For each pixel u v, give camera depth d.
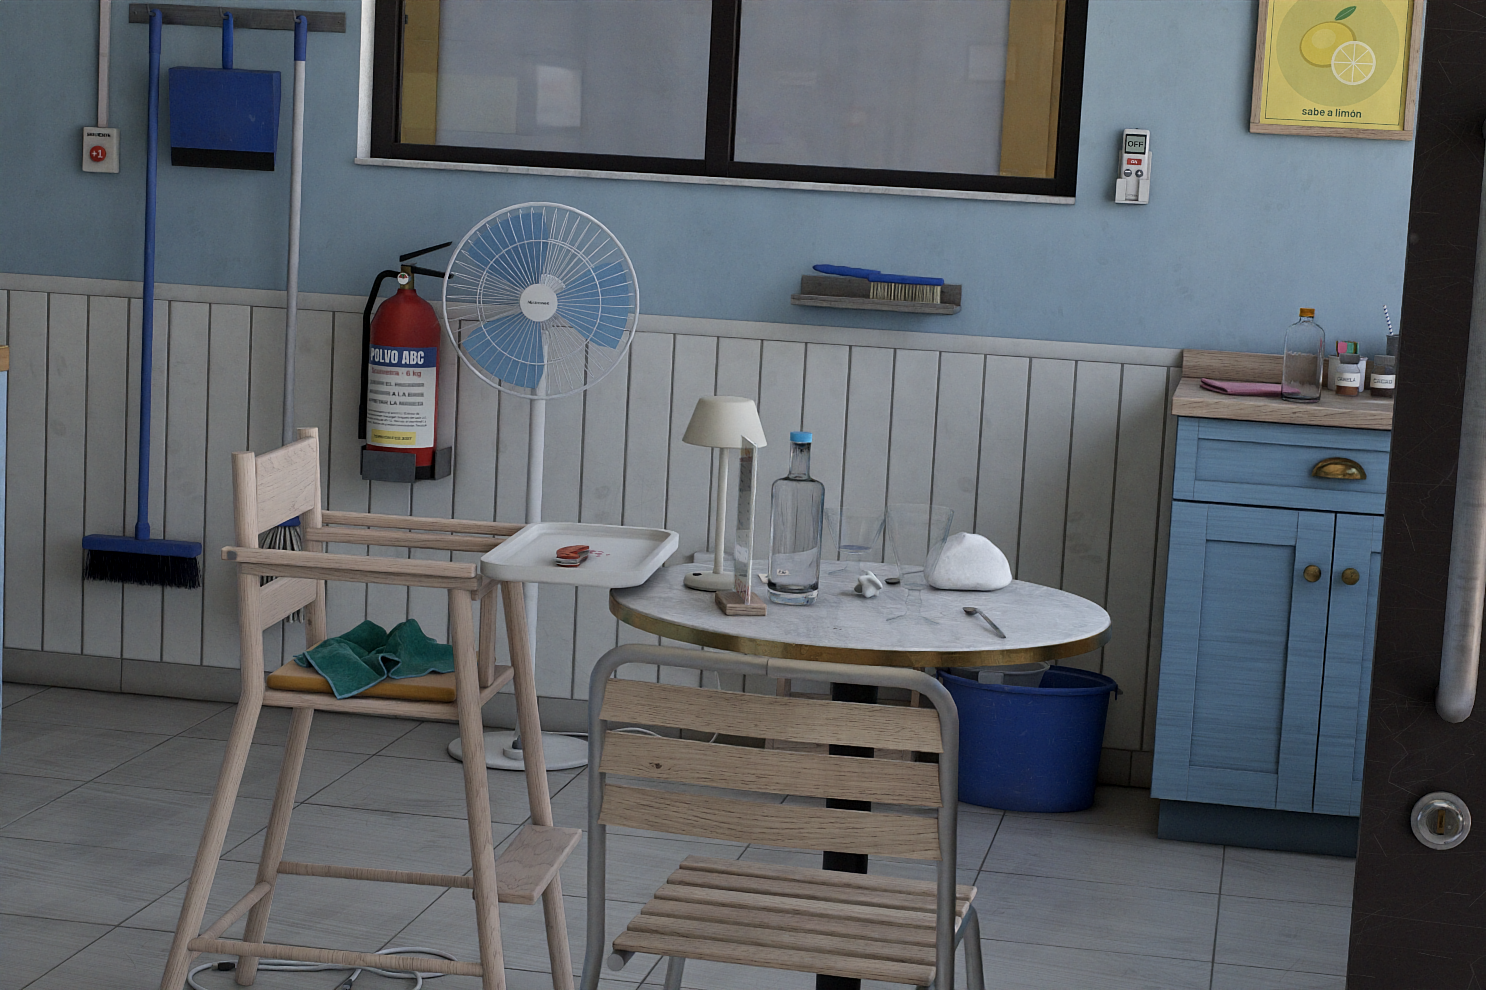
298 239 6.270
